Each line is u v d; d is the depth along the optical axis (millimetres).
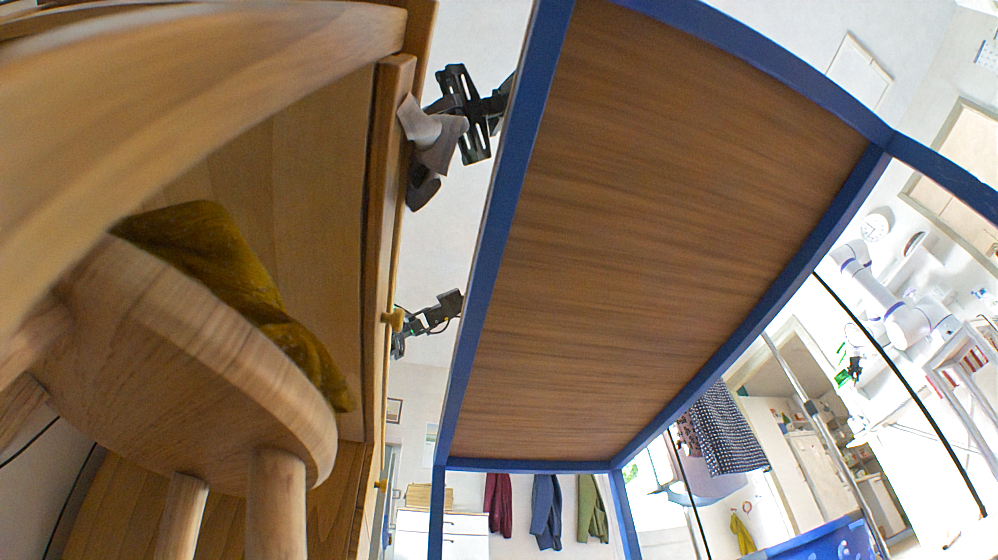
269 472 176
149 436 189
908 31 1417
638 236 409
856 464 3682
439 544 621
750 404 3426
